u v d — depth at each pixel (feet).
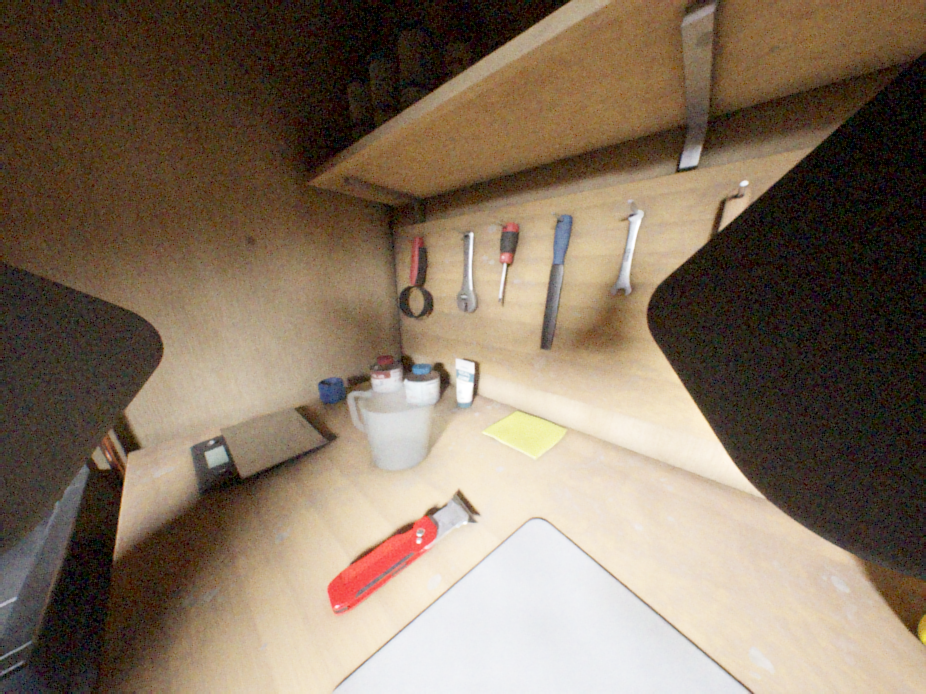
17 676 0.869
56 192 1.288
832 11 0.663
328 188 2.026
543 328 1.681
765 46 0.764
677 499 1.277
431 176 1.764
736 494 1.311
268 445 1.565
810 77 0.877
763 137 1.030
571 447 1.664
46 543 1.122
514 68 0.854
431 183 1.894
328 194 2.175
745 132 1.056
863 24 0.695
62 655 1.071
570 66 0.843
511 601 0.858
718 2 0.645
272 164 1.869
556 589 0.892
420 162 1.553
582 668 0.712
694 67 0.795
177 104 1.502
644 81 0.903
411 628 0.789
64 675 1.054
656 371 1.418
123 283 1.498
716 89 0.937
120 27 1.319
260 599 0.863
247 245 1.864
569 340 1.691
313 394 2.444
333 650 0.747
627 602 0.859
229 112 1.660
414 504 1.232
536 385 1.938
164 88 1.458
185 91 1.514
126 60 1.352
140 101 1.409
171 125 1.503
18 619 0.874
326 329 2.403
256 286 1.953
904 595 0.894
